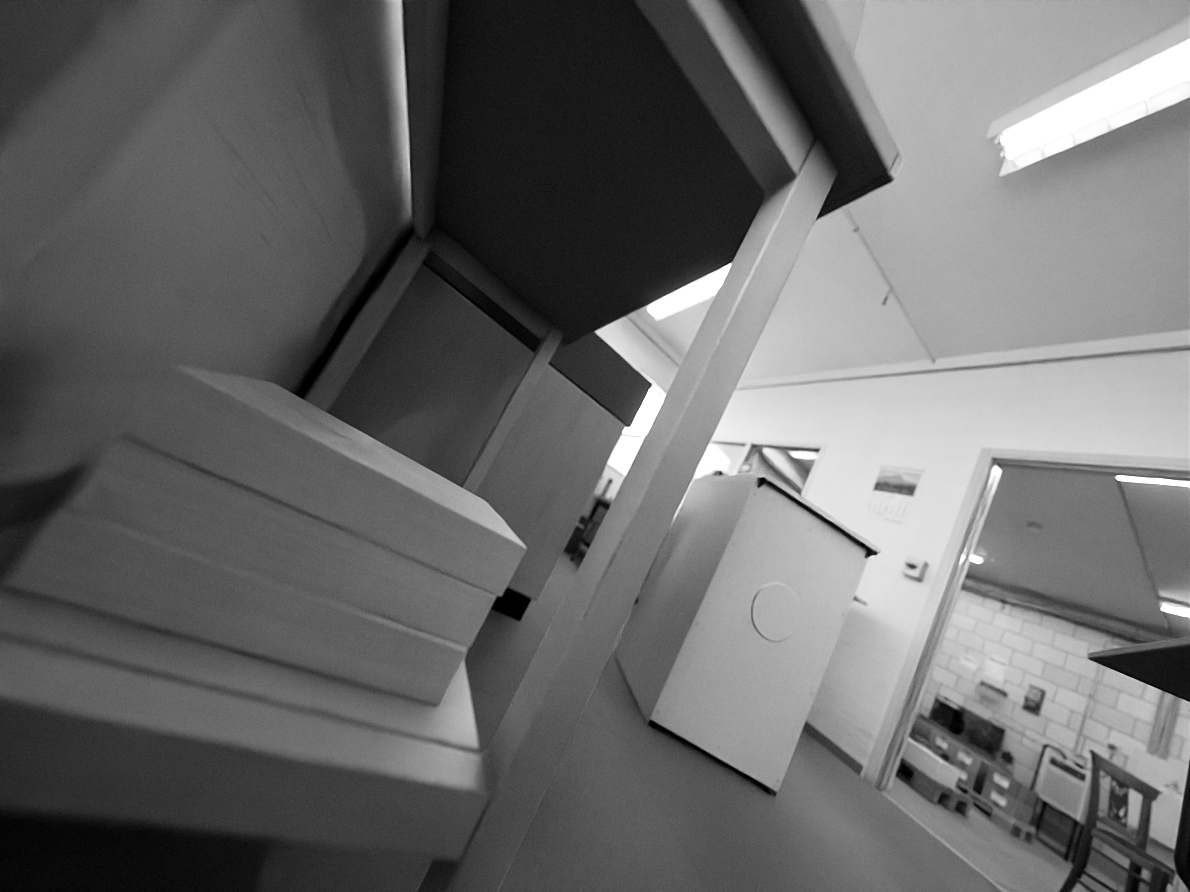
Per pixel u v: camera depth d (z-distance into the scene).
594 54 0.441
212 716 0.233
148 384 0.504
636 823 0.721
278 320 0.733
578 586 0.346
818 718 2.541
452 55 0.543
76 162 0.197
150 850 0.328
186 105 0.351
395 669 0.338
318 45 0.454
